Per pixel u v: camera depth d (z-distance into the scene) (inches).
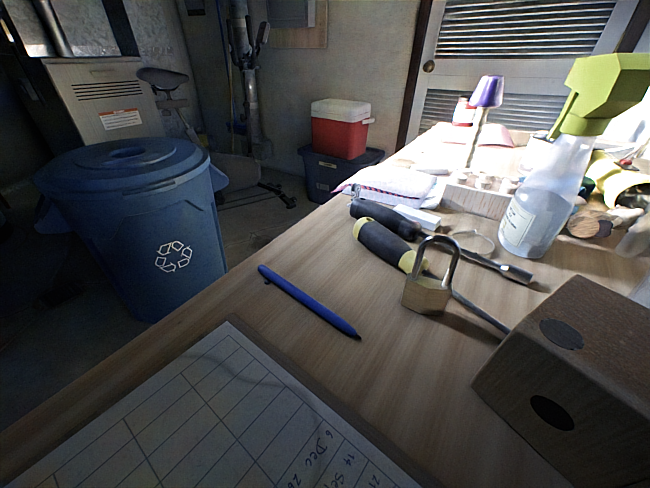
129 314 55.02
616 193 16.21
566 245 14.29
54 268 66.29
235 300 11.31
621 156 24.44
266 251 13.94
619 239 14.70
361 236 13.74
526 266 12.97
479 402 8.12
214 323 10.39
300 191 99.74
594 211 14.07
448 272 9.56
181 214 42.43
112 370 8.93
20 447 7.33
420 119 75.87
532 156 20.91
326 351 9.45
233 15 86.49
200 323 10.39
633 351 5.85
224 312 10.81
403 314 10.71
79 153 41.97
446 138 29.08
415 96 73.90
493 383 7.42
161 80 60.32
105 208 36.29
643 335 6.12
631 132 35.87
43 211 37.55
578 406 5.82
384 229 13.37
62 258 69.31
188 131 70.75
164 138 50.06
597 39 53.28
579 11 52.91
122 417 7.70
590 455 6.02
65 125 70.52
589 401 5.61
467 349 9.50
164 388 8.31
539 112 62.71
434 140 29.37
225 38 99.09
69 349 48.96
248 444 7.15
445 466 6.92
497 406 7.60
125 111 74.20
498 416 7.83
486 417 7.81
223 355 9.17
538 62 58.60
